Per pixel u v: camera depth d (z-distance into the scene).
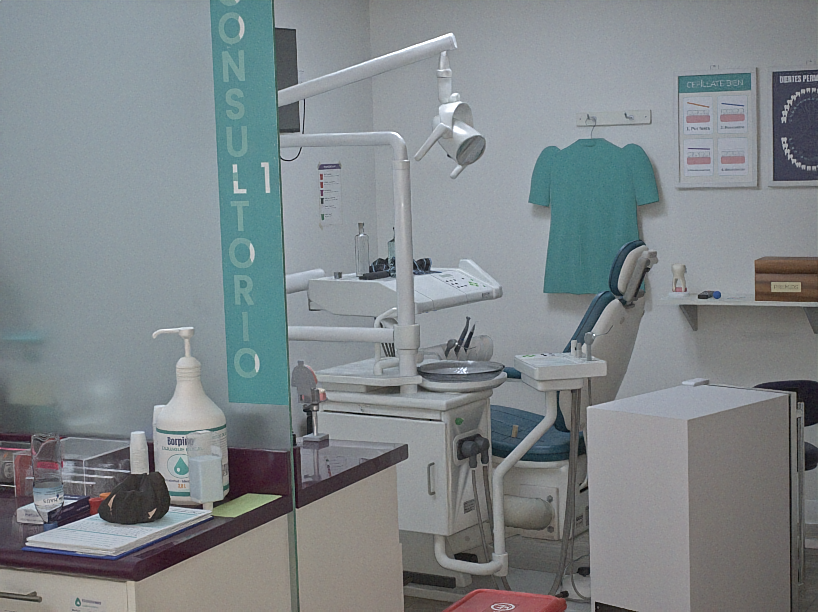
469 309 7.448
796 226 6.744
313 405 4.211
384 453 4.019
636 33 6.951
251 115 3.550
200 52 3.590
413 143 7.476
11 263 3.892
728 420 4.854
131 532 3.227
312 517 3.722
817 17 6.609
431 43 5.735
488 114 7.295
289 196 6.862
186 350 3.554
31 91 3.807
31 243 3.859
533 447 5.662
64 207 3.803
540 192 7.150
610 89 7.030
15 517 3.472
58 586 3.176
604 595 4.999
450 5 7.316
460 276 6.309
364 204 7.488
